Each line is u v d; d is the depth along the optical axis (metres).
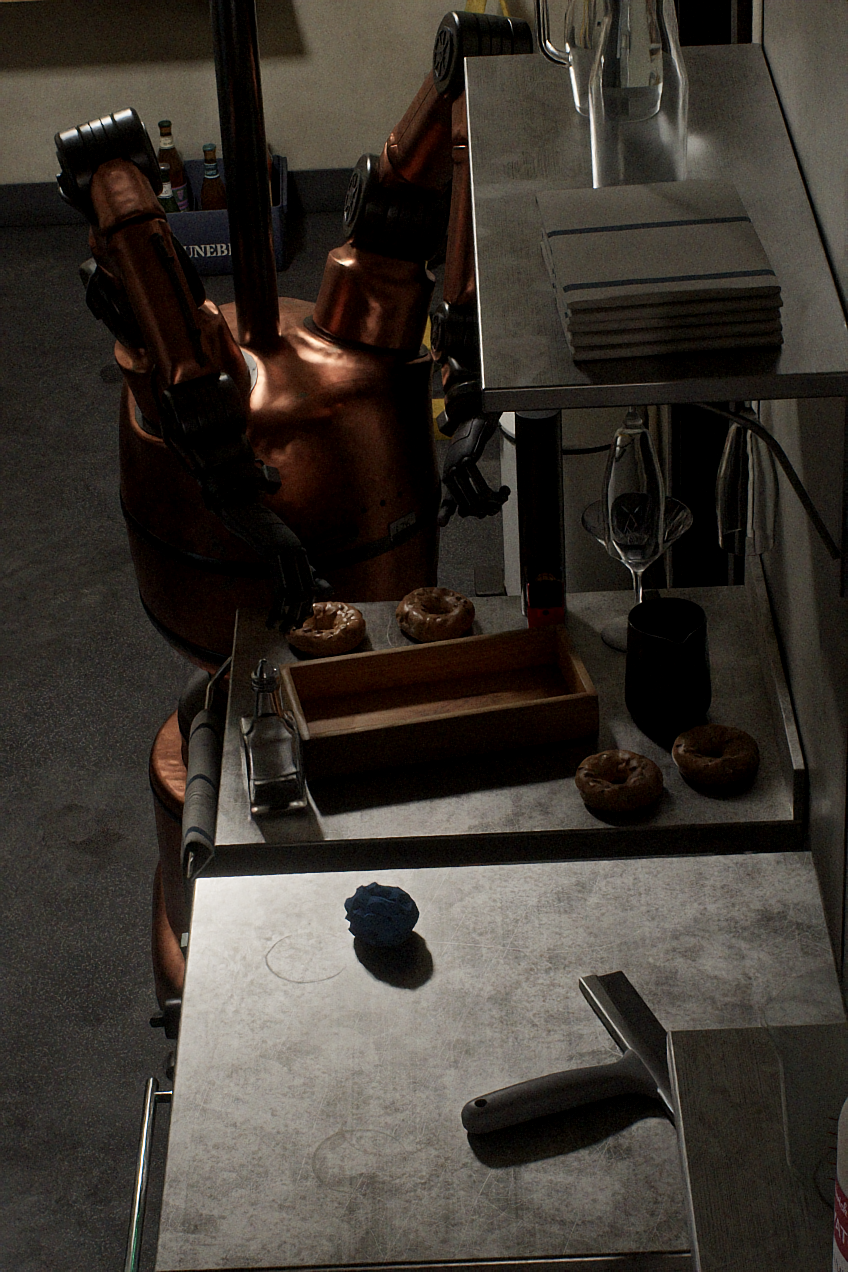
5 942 4.267
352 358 3.444
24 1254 3.696
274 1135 2.185
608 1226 2.083
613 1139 2.163
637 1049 2.234
